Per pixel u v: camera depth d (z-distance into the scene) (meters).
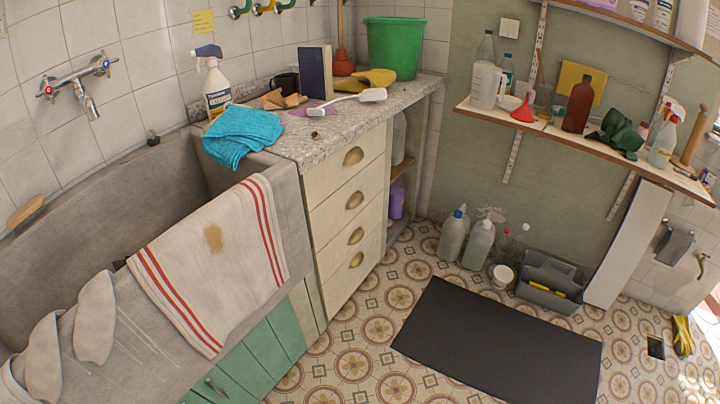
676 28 0.501
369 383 0.959
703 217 0.701
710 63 0.455
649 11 0.553
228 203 0.453
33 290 0.391
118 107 0.584
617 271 1.016
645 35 0.614
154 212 0.712
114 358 0.302
